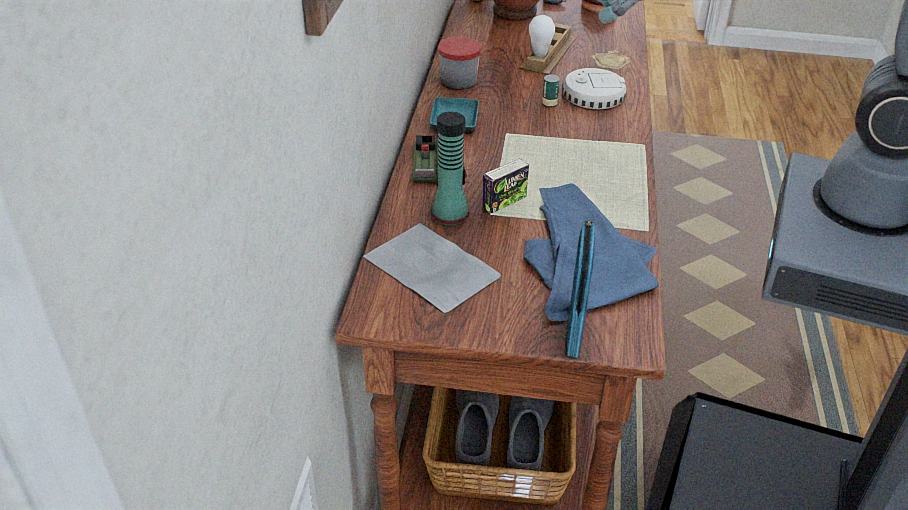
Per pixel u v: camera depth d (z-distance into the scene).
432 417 1.814
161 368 0.763
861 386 2.333
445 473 1.742
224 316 0.905
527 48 2.089
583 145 1.754
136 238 0.691
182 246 0.782
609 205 1.597
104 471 0.640
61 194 0.576
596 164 1.701
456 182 1.502
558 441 1.921
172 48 0.719
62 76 0.562
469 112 1.843
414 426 1.960
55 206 0.571
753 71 3.736
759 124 3.391
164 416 0.778
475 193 1.623
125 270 0.678
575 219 1.558
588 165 1.698
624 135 1.788
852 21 3.775
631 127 1.813
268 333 1.059
